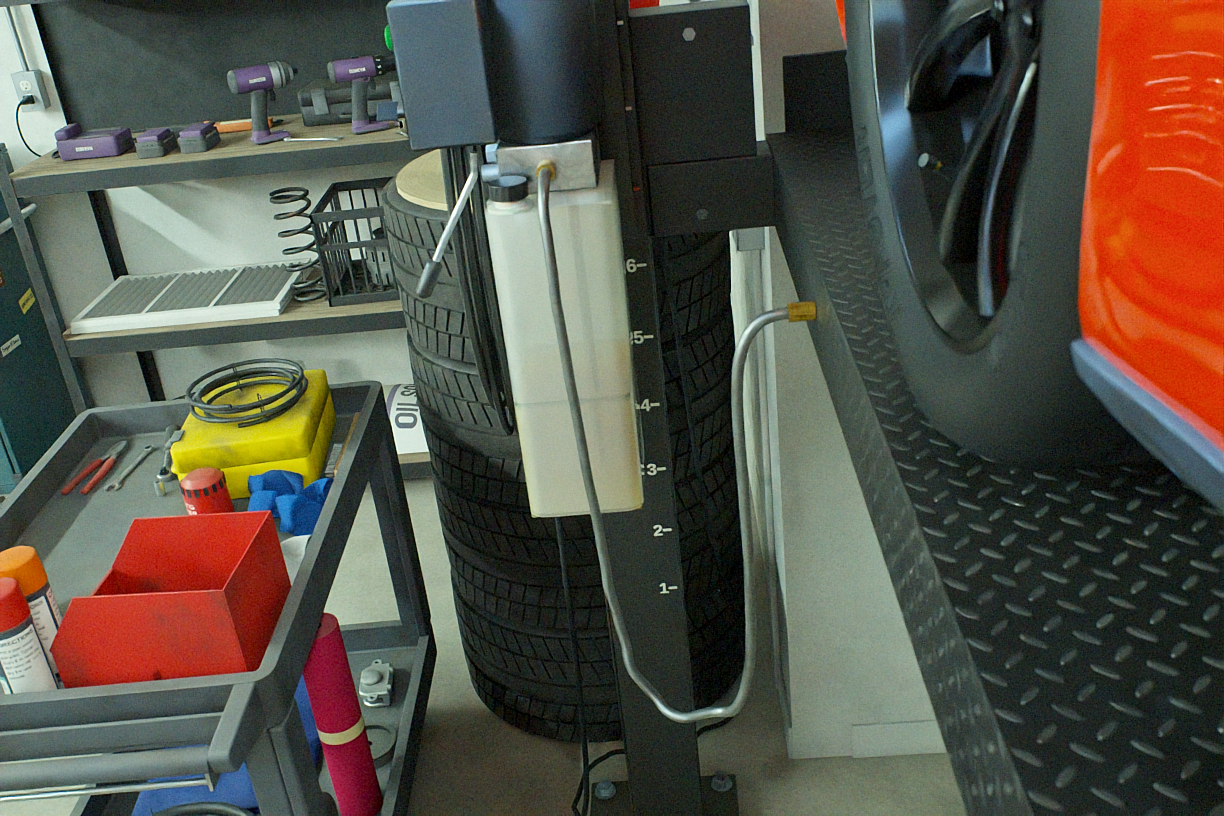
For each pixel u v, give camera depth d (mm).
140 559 1800
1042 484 828
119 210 3796
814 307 1294
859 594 2313
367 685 2507
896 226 995
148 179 3224
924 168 1004
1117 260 462
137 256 3863
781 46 1860
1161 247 429
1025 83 792
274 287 3573
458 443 2373
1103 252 472
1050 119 529
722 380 2407
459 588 2682
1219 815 555
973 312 852
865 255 1271
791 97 1756
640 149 1672
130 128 3659
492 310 1781
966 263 929
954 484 840
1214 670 643
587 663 2492
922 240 968
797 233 1431
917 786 2397
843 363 1110
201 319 3452
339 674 2078
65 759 1476
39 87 3587
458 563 2578
